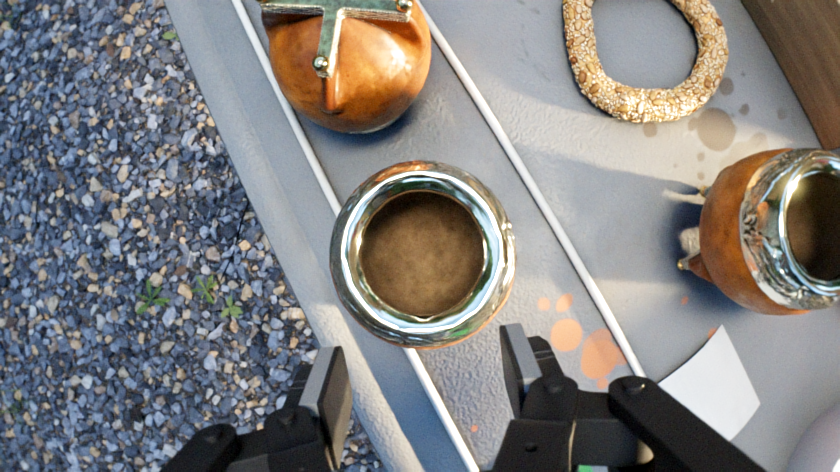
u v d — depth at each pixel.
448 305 0.286
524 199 0.334
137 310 1.065
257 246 1.091
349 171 0.337
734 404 0.316
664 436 0.101
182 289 1.074
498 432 0.323
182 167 1.100
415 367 0.322
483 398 0.325
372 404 0.326
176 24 0.350
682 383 0.318
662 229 0.330
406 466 0.322
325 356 0.164
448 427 0.318
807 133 0.333
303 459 0.105
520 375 0.137
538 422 0.107
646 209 0.331
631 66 0.339
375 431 0.325
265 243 1.086
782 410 0.318
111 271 1.084
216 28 0.347
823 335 0.321
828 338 0.321
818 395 0.318
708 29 0.323
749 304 0.253
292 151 0.339
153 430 1.059
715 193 0.264
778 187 0.219
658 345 0.324
